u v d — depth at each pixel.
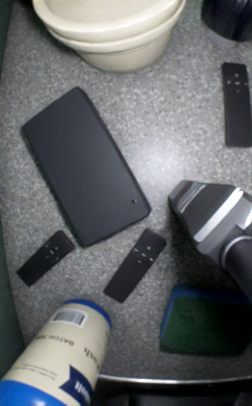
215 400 0.394
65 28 0.110
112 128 0.194
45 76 0.199
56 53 0.193
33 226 0.221
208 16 0.128
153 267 0.203
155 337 0.213
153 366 0.219
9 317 0.231
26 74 0.202
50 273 0.225
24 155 0.213
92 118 0.158
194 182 0.122
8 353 0.215
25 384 0.101
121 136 0.193
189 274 0.197
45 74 0.198
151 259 0.193
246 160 0.175
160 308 0.207
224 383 0.201
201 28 0.164
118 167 0.159
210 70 0.170
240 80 0.158
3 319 0.219
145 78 0.182
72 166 0.165
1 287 0.223
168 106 0.182
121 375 0.229
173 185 0.190
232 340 0.165
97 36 0.113
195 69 0.172
